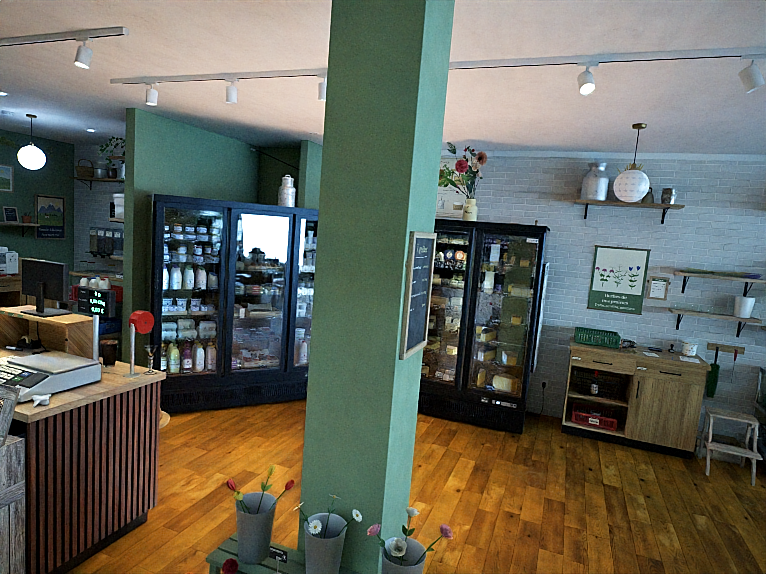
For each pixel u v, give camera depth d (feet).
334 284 5.877
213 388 15.184
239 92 12.112
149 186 15.690
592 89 8.007
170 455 12.291
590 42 7.501
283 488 11.181
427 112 5.682
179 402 15.447
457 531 10.077
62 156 24.318
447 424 15.759
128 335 15.739
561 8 6.497
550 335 17.085
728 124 11.470
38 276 9.765
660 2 6.137
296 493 11.017
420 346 6.342
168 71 10.808
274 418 15.130
